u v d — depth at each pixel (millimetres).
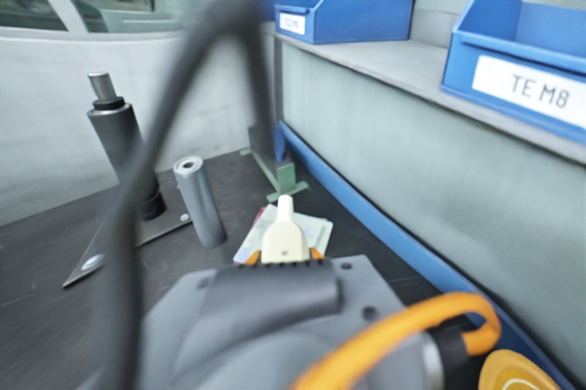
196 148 1533
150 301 296
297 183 584
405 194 417
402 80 150
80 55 982
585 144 85
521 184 261
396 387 58
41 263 344
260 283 74
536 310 263
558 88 90
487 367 204
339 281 96
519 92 104
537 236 249
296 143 668
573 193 217
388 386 58
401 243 401
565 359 253
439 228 368
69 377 260
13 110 944
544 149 237
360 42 279
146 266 330
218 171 569
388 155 434
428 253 358
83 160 1102
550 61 87
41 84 953
